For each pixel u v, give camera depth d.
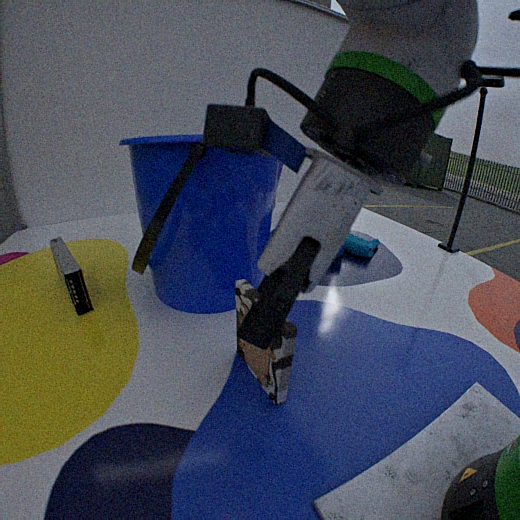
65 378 0.258
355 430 0.242
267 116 0.181
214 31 0.721
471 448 0.198
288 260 0.204
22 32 0.445
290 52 0.862
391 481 0.181
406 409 0.263
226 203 0.330
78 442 0.193
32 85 0.547
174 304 0.408
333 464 0.208
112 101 0.703
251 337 0.222
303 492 0.183
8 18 0.398
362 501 0.167
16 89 0.525
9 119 0.556
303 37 0.847
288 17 0.783
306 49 0.878
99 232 0.713
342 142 0.149
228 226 0.348
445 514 0.140
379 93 0.141
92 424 0.215
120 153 0.798
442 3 0.094
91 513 0.138
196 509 0.163
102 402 0.242
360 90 0.145
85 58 0.591
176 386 0.281
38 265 0.503
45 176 0.703
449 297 0.498
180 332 0.366
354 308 0.450
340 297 0.480
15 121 0.570
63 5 0.464
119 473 0.177
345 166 0.172
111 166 0.803
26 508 0.120
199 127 0.877
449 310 0.453
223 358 0.329
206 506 0.166
